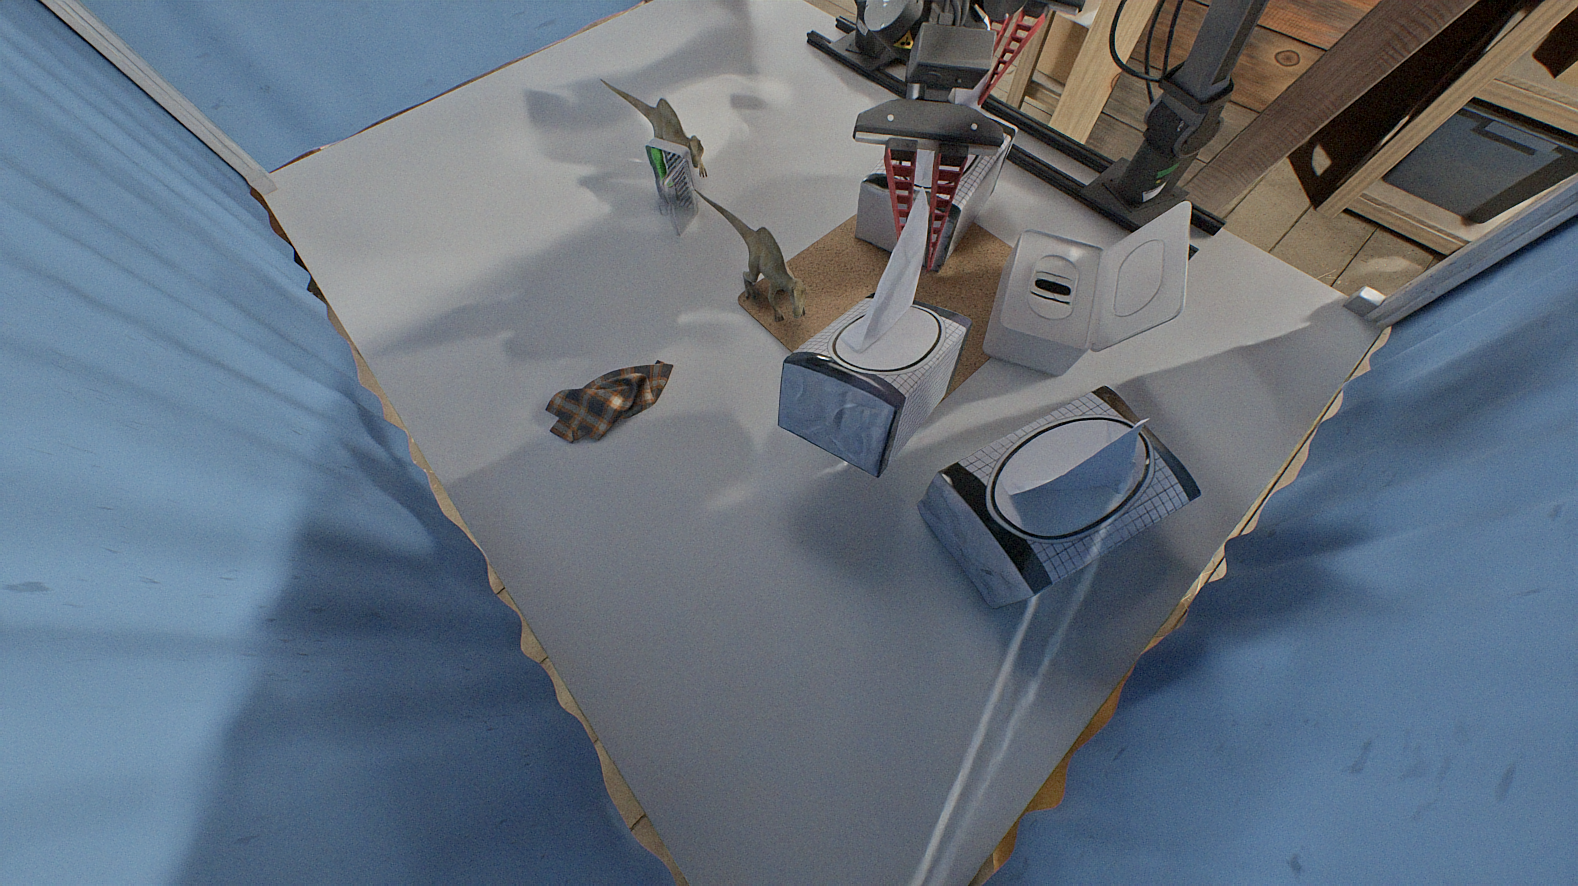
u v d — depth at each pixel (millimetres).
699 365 754
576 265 848
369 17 930
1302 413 696
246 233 753
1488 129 1534
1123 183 837
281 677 286
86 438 284
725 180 933
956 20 458
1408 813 249
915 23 477
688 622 594
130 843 186
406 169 968
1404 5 1114
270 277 723
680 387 737
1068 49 1953
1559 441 347
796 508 652
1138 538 625
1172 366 734
